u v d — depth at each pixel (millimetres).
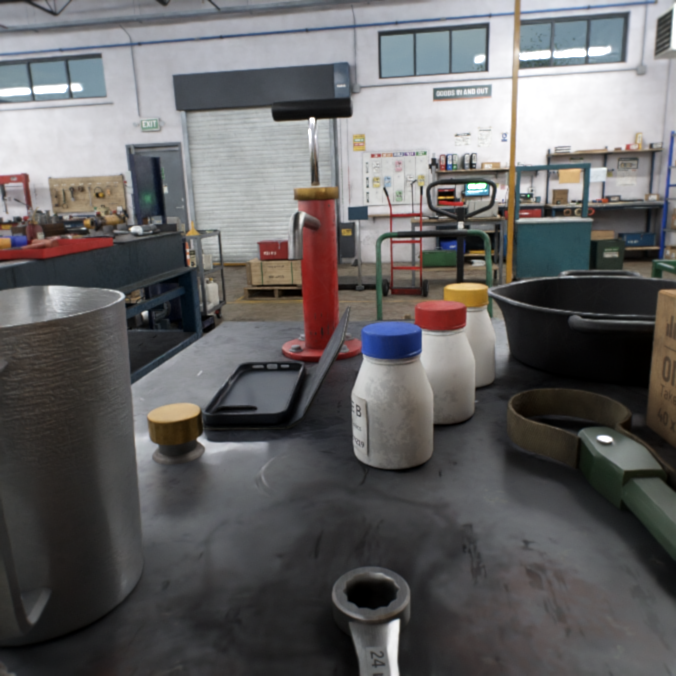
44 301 347
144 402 612
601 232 8741
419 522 373
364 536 360
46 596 268
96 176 10133
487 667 259
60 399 260
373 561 336
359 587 305
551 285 817
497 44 8793
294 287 6724
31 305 347
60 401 260
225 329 931
